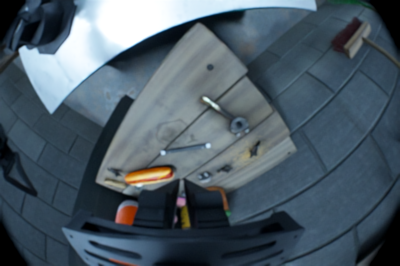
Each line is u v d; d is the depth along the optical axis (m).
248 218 0.419
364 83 0.214
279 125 0.302
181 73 0.206
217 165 0.381
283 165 0.416
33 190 0.089
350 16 0.208
